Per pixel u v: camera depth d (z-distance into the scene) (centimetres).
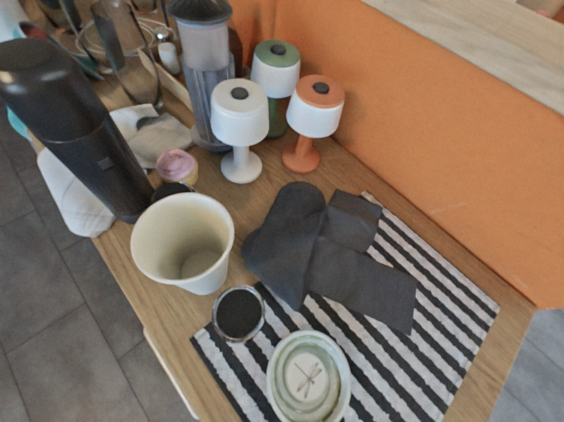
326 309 33.3
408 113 36.6
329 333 31.8
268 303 32.7
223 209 24.1
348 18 35.6
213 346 29.6
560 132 25.8
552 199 29.4
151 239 24.7
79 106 19.6
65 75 18.0
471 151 33.0
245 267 35.1
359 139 46.0
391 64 34.6
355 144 47.3
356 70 39.0
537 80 24.2
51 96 17.8
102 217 35.6
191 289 26.8
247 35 53.3
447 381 30.7
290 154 44.4
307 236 36.4
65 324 103.9
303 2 39.4
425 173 39.8
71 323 104.4
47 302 107.1
